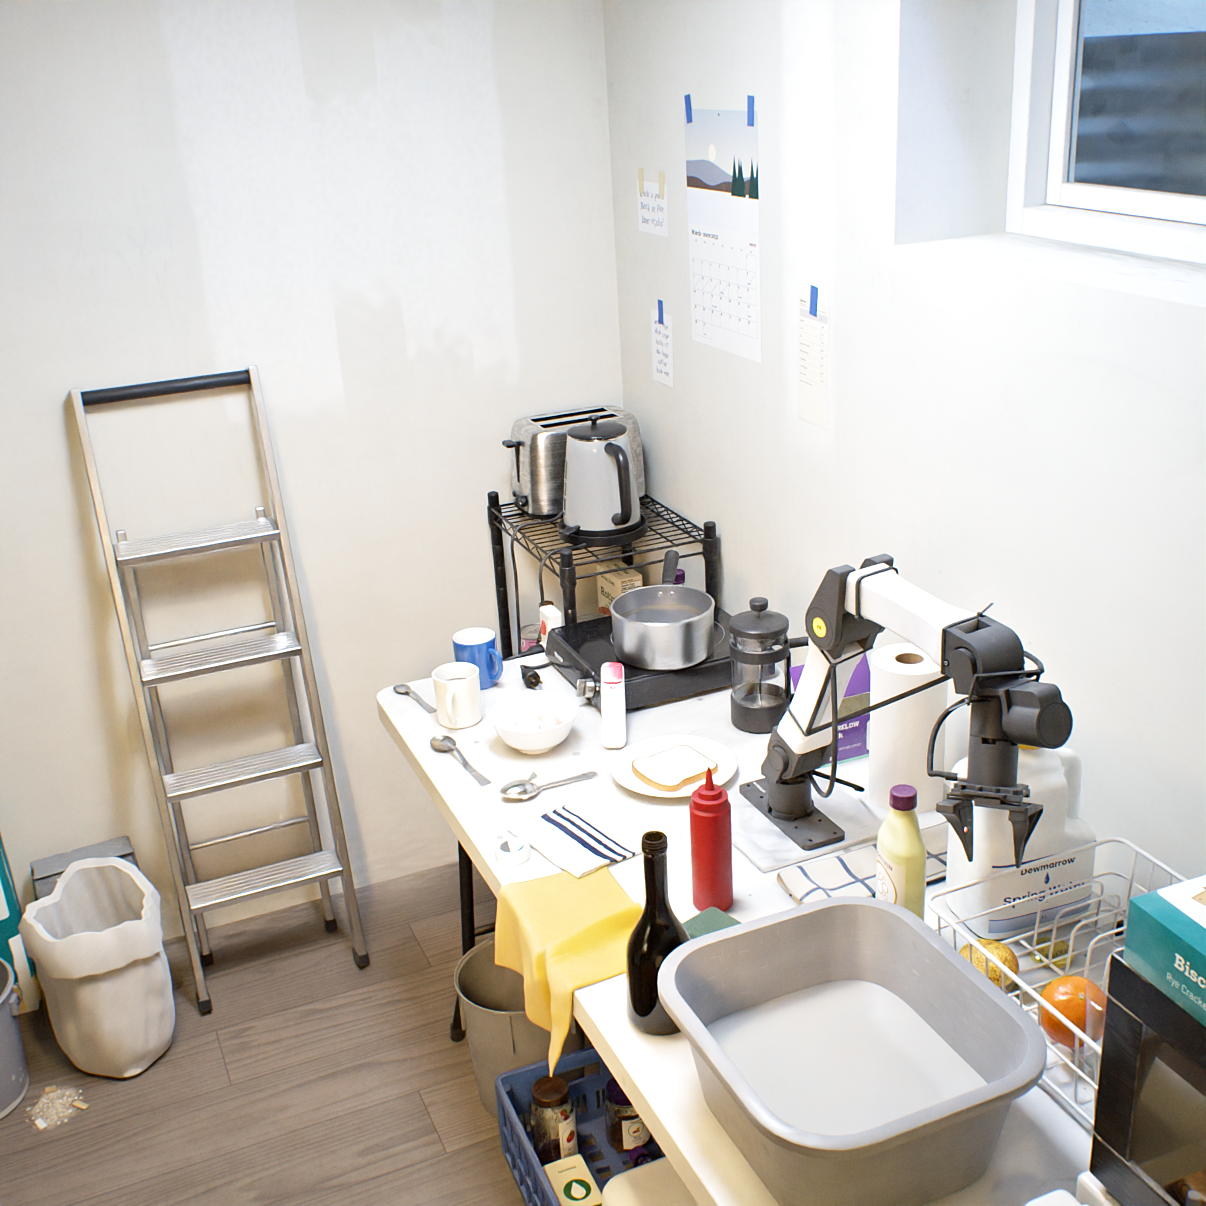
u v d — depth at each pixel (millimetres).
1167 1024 1156
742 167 2481
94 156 2588
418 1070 2739
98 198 2614
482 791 2236
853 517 2378
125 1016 2680
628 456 2799
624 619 2447
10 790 2922
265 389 2855
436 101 2800
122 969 2645
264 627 2944
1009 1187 1437
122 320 2702
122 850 2979
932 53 2033
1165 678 1771
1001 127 2121
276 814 3185
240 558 2953
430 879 3354
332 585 3055
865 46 2080
